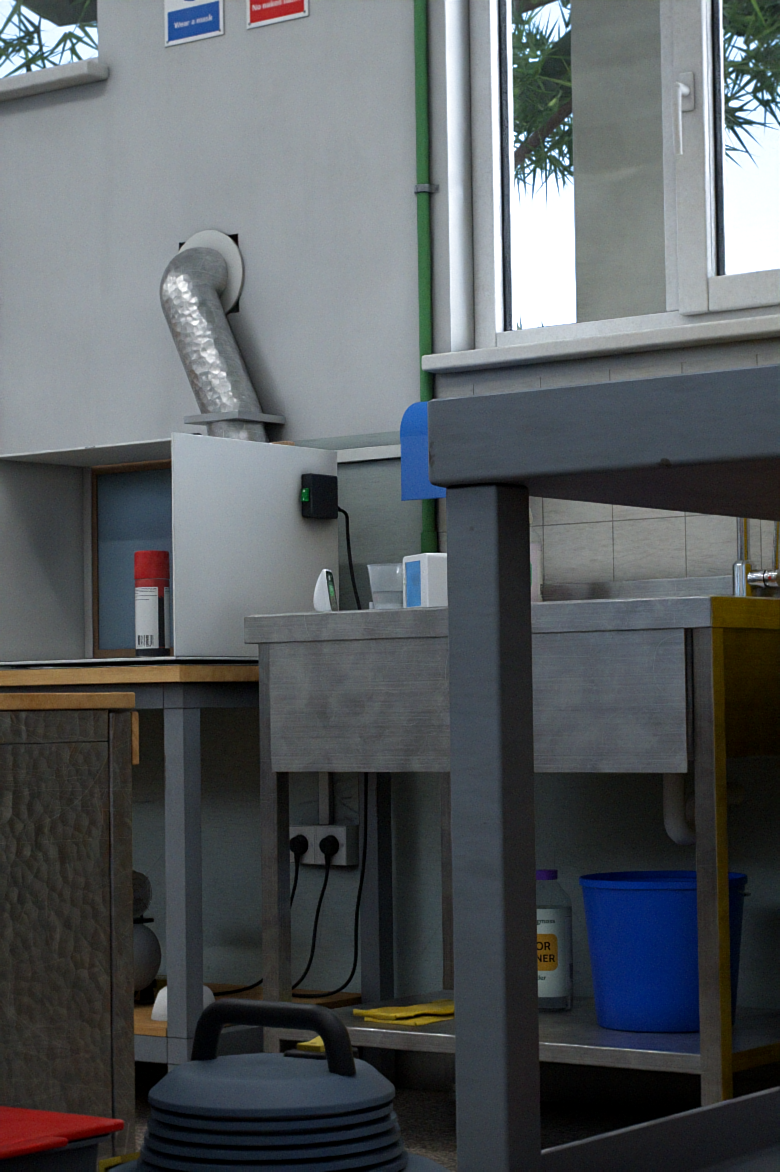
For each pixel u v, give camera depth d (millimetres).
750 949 4431
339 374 5003
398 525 4908
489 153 4897
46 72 5418
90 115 5421
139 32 5344
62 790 2328
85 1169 1825
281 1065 2108
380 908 4796
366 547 4952
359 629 4176
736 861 4452
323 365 5028
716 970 3791
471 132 4924
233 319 5169
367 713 4169
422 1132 4349
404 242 4918
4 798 2269
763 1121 1264
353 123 5000
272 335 5107
